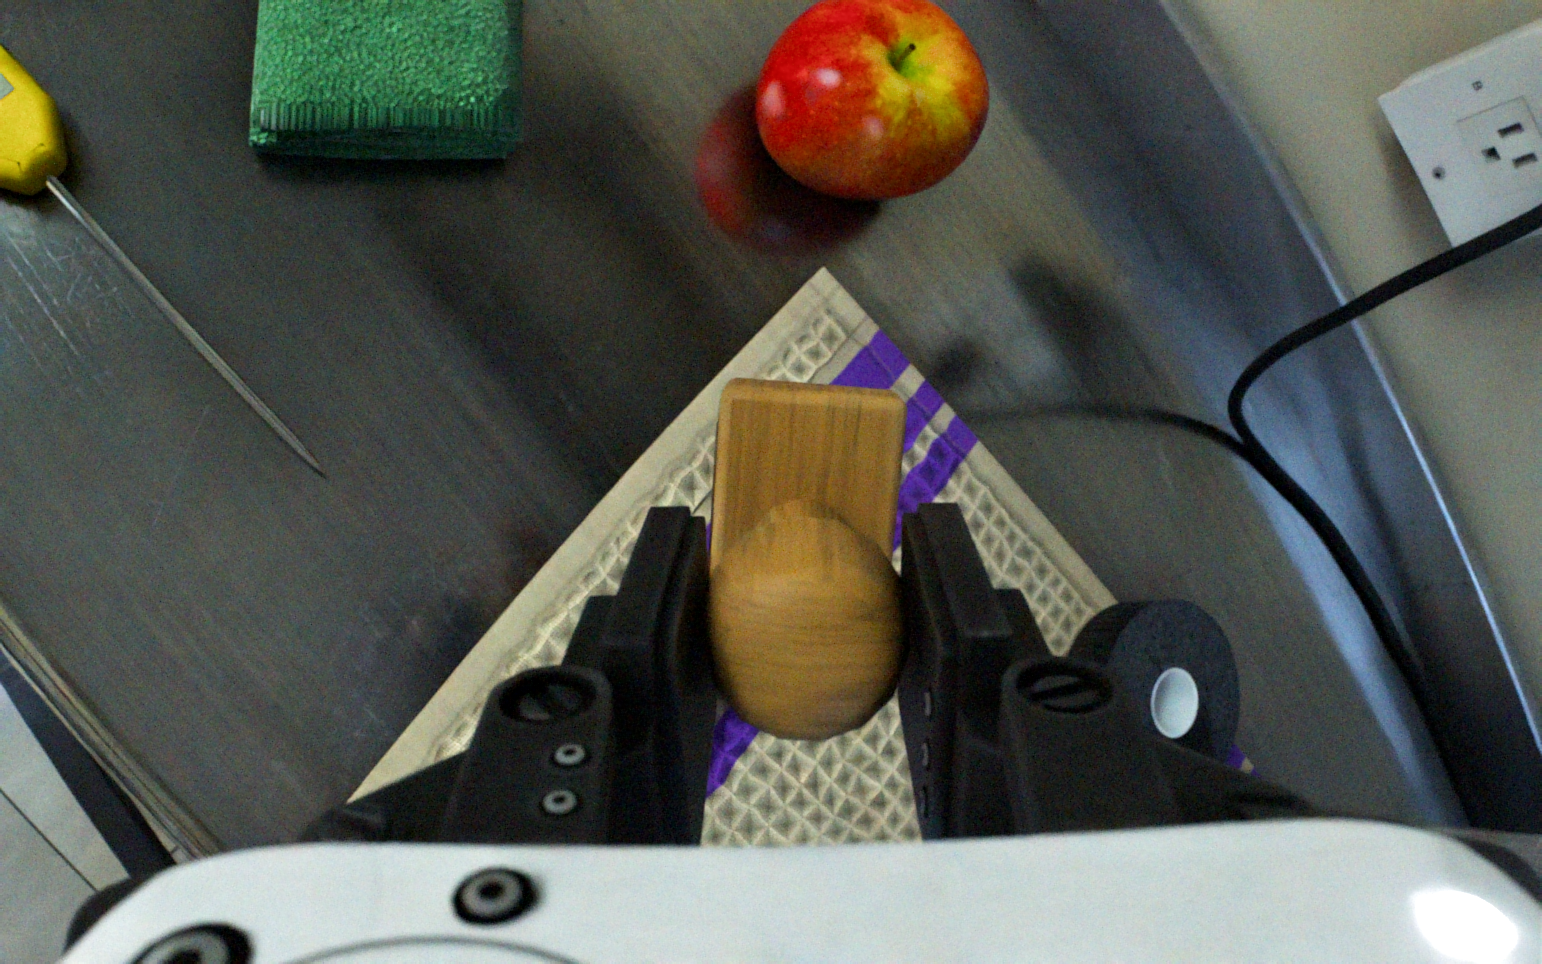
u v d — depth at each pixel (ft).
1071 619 1.305
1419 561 1.648
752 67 1.125
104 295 0.744
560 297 0.989
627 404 1.022
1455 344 1.395
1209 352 1.517
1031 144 1.354
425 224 0.915
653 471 1.022
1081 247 1.386
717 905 0.175
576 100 1.006
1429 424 1.528
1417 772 1.781
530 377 0.968
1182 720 1.311
